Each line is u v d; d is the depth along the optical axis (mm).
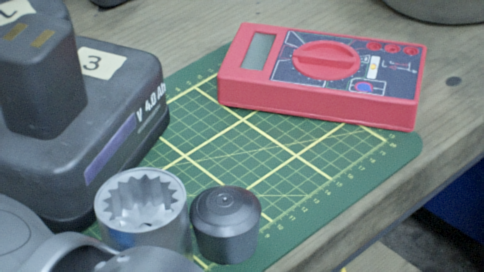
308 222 511
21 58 461
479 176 1367
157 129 561
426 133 569
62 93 488
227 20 677
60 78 483
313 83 568
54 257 296
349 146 559
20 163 483
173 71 630
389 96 557
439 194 1463
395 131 568
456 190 1424
